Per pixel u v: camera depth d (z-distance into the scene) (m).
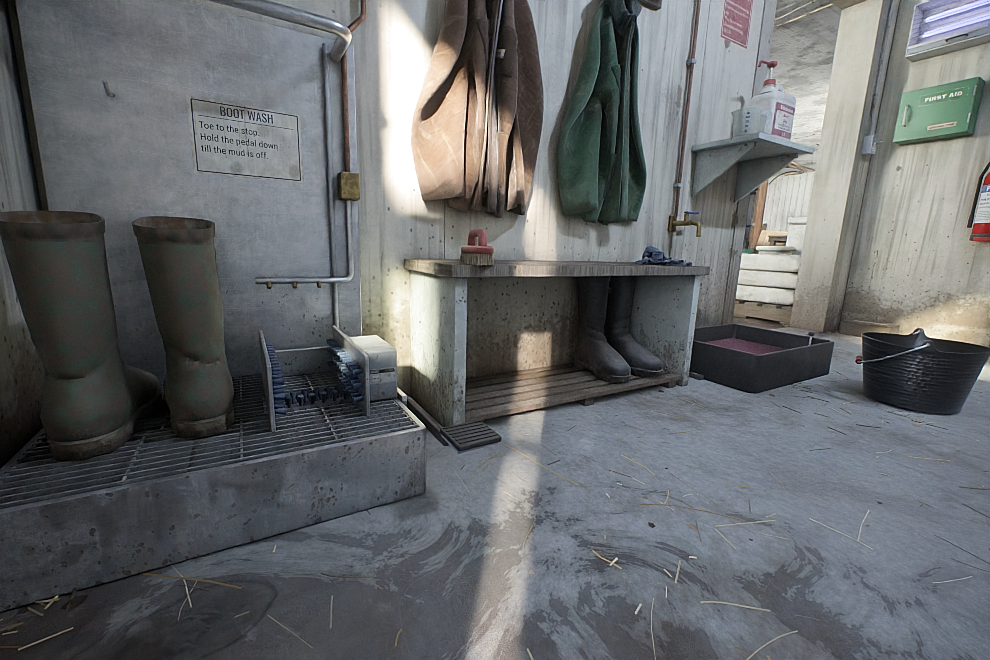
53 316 0.634
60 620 0.566
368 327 1.319
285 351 1.117
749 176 2.074
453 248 1.416
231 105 1.023
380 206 1.272
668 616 0.603
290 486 0.736
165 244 0.688
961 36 2.349
